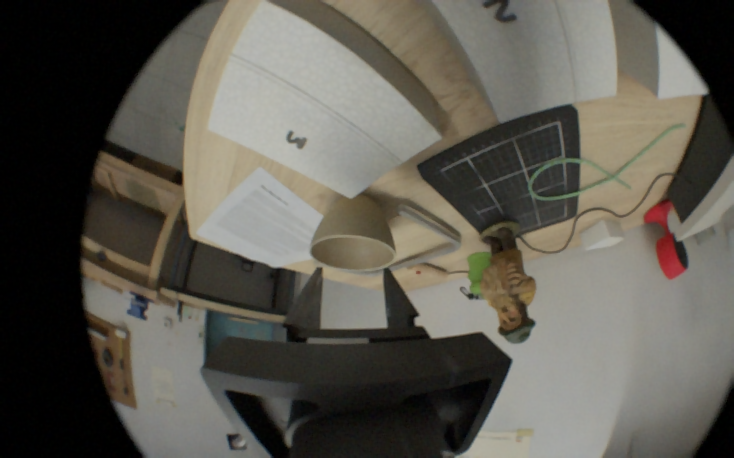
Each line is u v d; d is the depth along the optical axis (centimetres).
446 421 7.9
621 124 10.5
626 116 9.4
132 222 42.4
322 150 10.0
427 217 28.5
